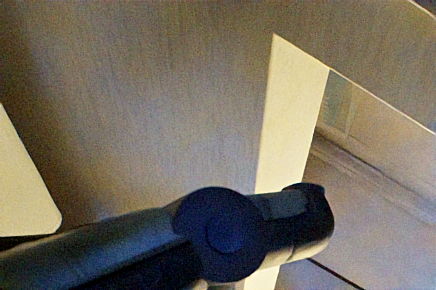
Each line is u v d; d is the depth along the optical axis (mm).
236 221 66
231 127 425
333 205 1393
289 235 75
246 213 68
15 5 415
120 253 53
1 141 468
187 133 459
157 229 57
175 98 425
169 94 424
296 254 80
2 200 512
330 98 1344
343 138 1464
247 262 67
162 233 57
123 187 607
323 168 1468
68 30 412
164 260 57
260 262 69
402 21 283
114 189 623
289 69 388
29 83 505
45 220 590
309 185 84
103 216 711
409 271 1368
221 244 64
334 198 1412
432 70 300
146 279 55
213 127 436
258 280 773
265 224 71
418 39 287
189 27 354
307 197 80
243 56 354
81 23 398
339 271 1260
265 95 377
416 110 329
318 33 313
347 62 321
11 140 480
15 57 477
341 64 324
